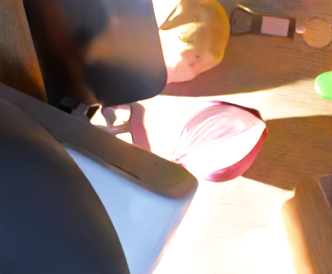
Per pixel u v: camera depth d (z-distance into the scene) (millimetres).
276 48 846
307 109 836
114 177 396
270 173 825
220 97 837
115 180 396
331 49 846
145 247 409
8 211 212
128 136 824
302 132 832
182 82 839
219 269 810
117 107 830
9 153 226
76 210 235
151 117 833
